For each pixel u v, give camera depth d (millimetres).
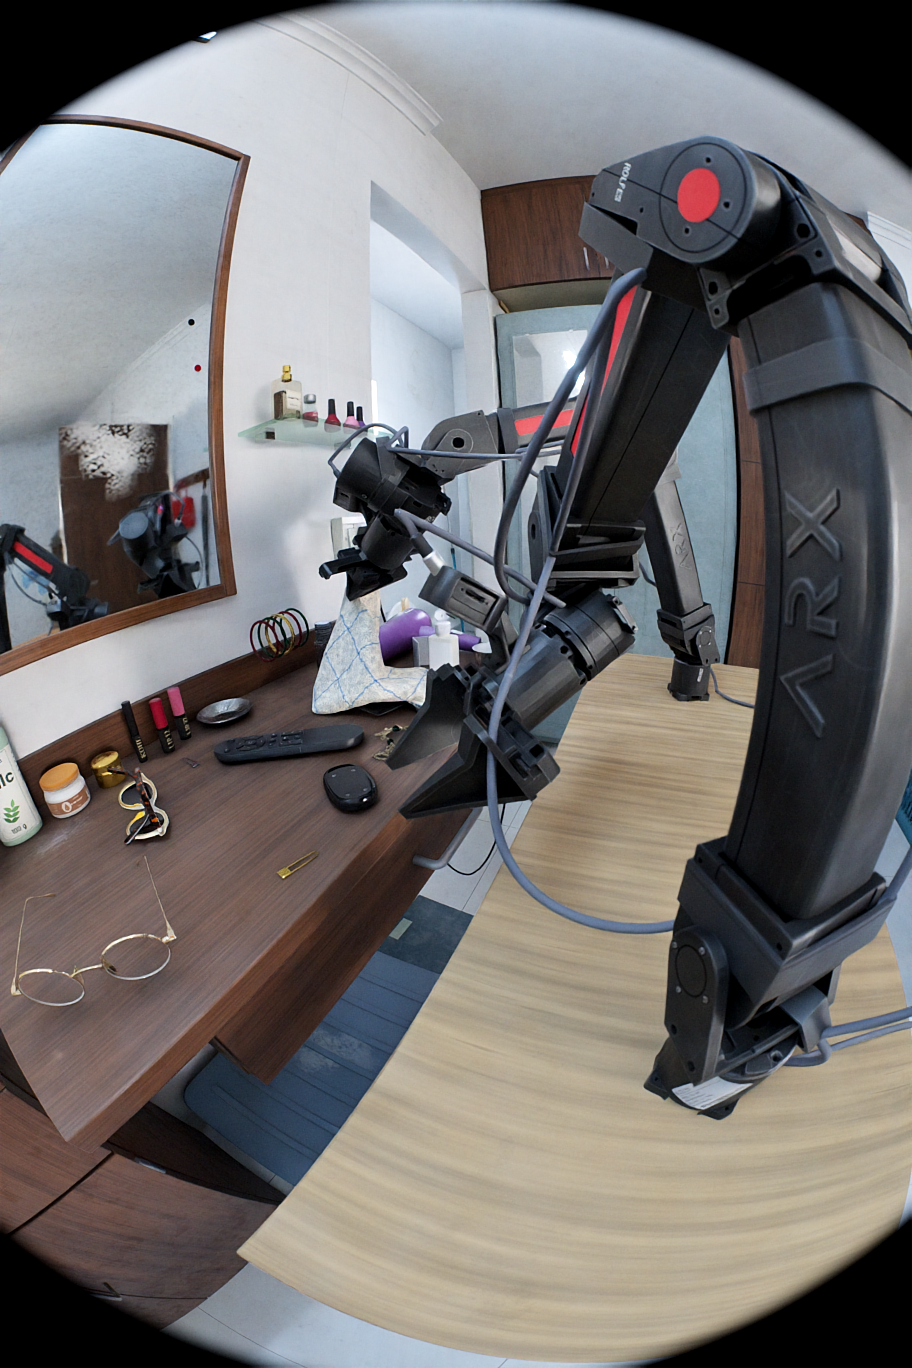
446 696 347
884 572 64
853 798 80
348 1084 555
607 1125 132
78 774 363
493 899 297
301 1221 82
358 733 487
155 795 386
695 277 95
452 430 398
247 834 344
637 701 611
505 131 617
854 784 79
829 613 83
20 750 338
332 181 478
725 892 123
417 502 431
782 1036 104
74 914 228
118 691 466
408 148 602
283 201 419
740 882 117
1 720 314
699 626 537
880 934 178
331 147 407
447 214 907
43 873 259
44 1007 144
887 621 67
